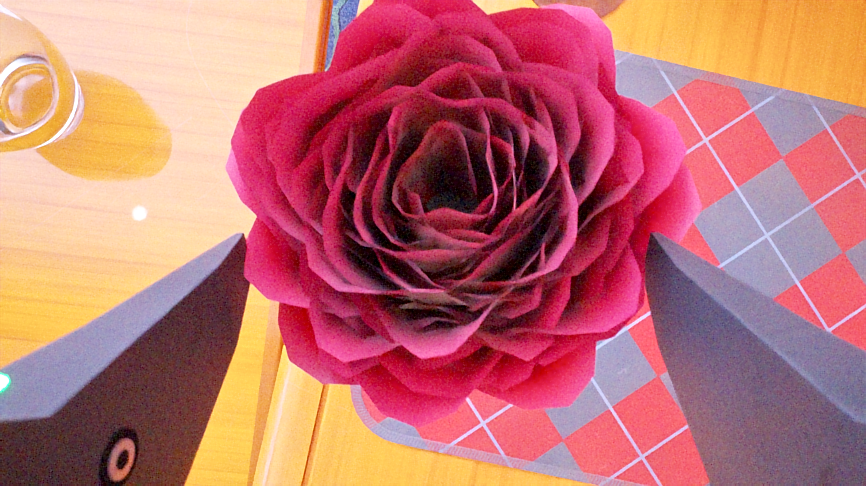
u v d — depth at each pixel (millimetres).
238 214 413
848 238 311
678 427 304
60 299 406
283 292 122
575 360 130
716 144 309
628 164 114
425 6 120
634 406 303
